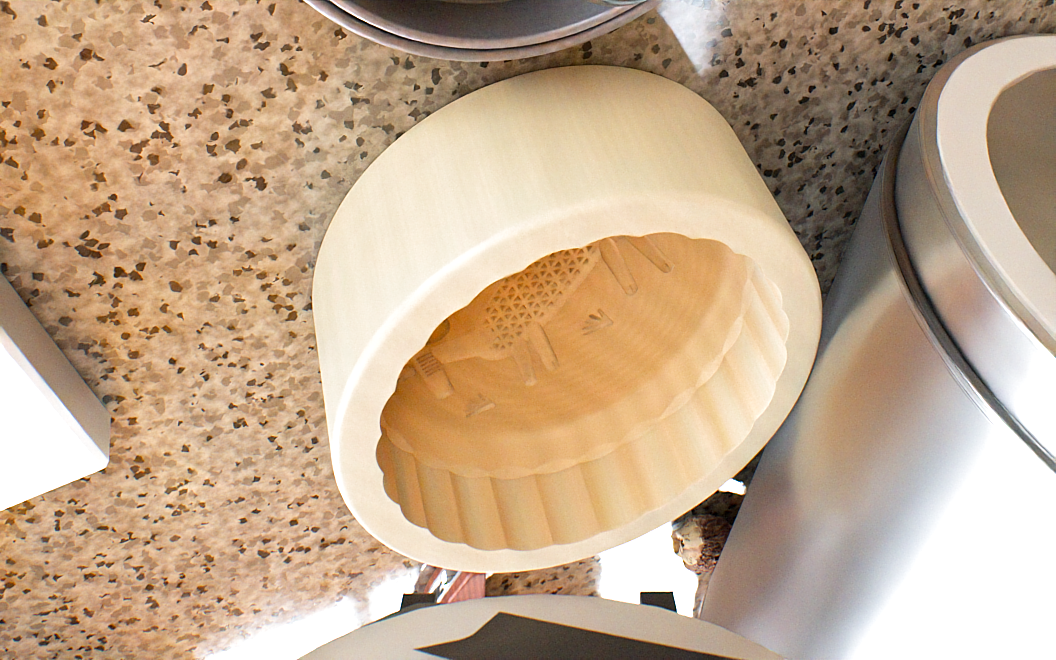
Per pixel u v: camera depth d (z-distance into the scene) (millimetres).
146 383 276
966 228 224
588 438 312
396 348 230
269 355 283
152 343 269
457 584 341
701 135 258
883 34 291
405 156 253
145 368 273
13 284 248
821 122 301
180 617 329
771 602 280
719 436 293
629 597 402
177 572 318
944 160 240
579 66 263
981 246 219
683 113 263
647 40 267
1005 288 210
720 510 390
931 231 231
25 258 245
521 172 235
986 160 243
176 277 261
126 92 232
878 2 284
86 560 303
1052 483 197
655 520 295
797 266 257
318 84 245
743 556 306
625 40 265
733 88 284
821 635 257
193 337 272
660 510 293
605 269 286
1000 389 208
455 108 256
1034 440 202
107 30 223
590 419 315
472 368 290
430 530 269
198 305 268
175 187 248
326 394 249
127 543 305
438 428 297
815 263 332
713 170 247
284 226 263
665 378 314
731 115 289
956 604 219
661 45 270
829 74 293
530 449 309
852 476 247
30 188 236
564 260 282
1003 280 212
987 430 208
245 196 255
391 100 254
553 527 291
